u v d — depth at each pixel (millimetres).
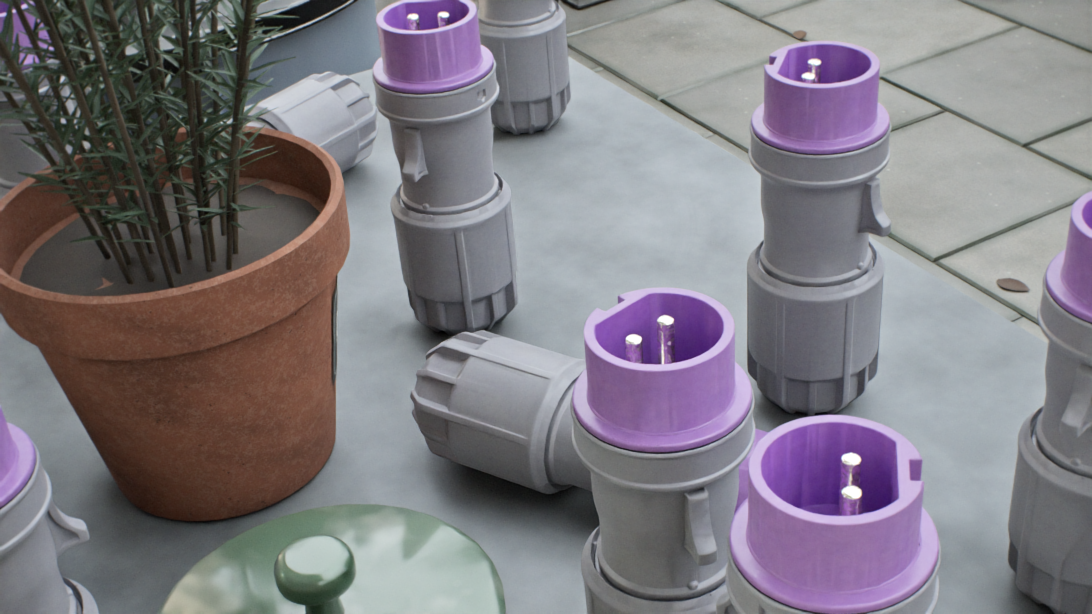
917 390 686
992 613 567
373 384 723
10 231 624
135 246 609
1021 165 2633
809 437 407
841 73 615
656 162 889
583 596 592
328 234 592
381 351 746
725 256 795
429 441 655
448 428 630
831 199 604
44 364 759
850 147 587
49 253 633
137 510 657
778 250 630
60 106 558
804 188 598
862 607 380
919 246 2436
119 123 539
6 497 445
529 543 620
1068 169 2621
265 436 622
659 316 470
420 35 652
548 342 741
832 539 374
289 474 646
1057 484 520
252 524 643
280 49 1650
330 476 666
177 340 563
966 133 2748
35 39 558
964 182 2599
